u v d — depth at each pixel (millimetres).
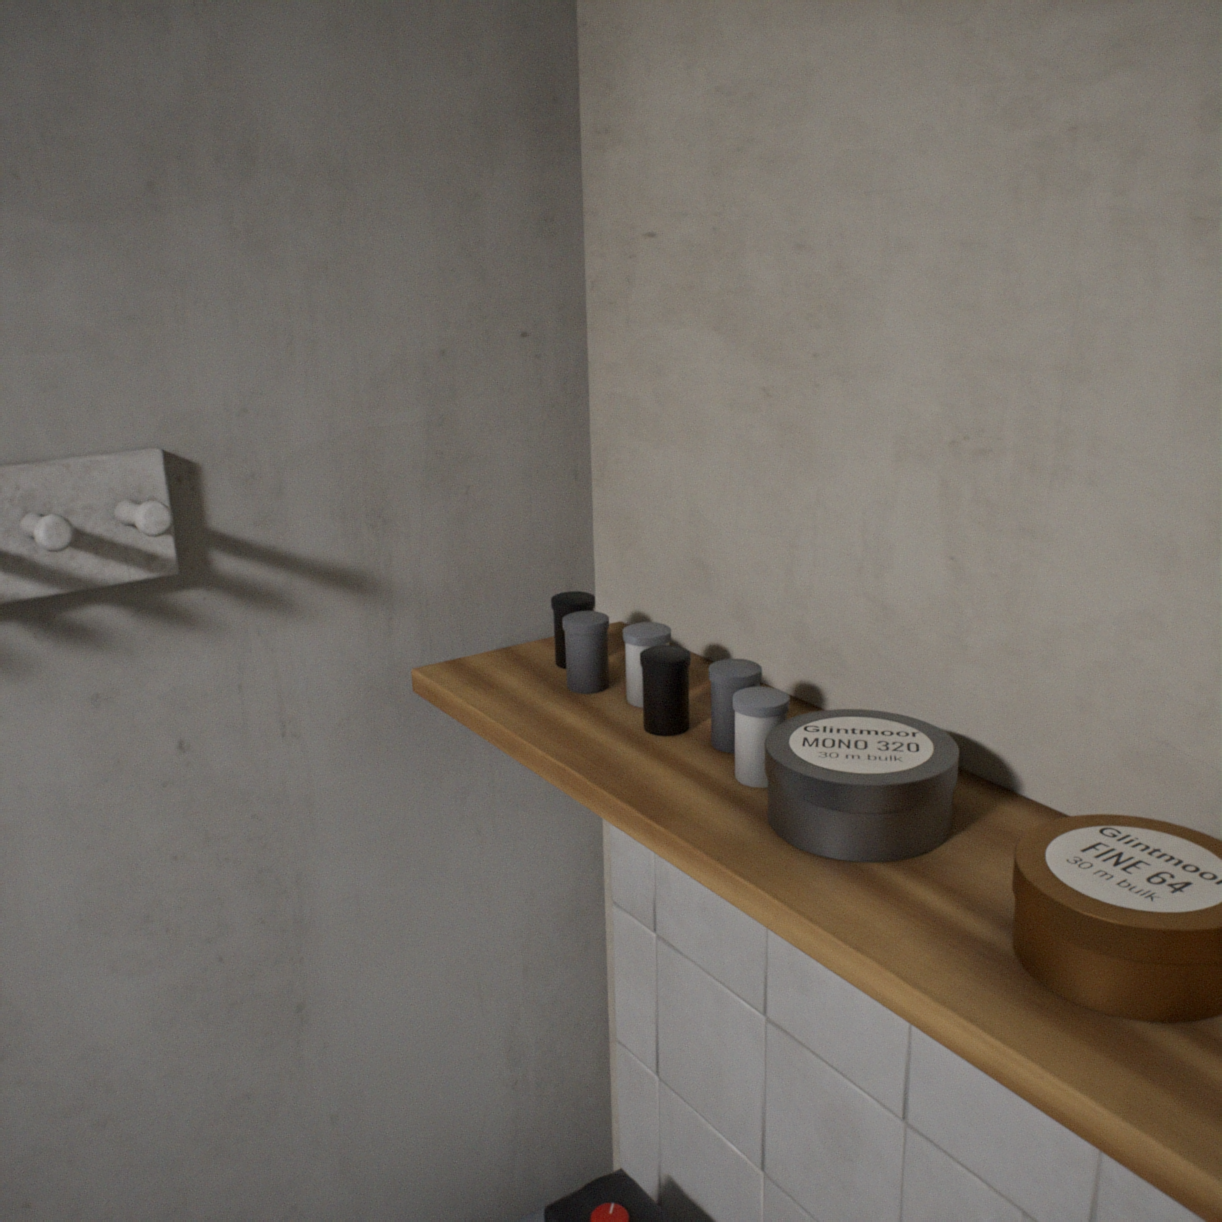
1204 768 659
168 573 905
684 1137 1177
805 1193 1028
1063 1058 529
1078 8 637
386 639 1034
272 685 989
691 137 907
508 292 1020
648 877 1142
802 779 689
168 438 901
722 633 988
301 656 996
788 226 841
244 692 978
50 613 885
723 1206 1142
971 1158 855
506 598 1087
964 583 772
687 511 997
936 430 767
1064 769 735
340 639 1011
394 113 934
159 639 932
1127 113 626
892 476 805
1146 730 684
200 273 886
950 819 716
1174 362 630
